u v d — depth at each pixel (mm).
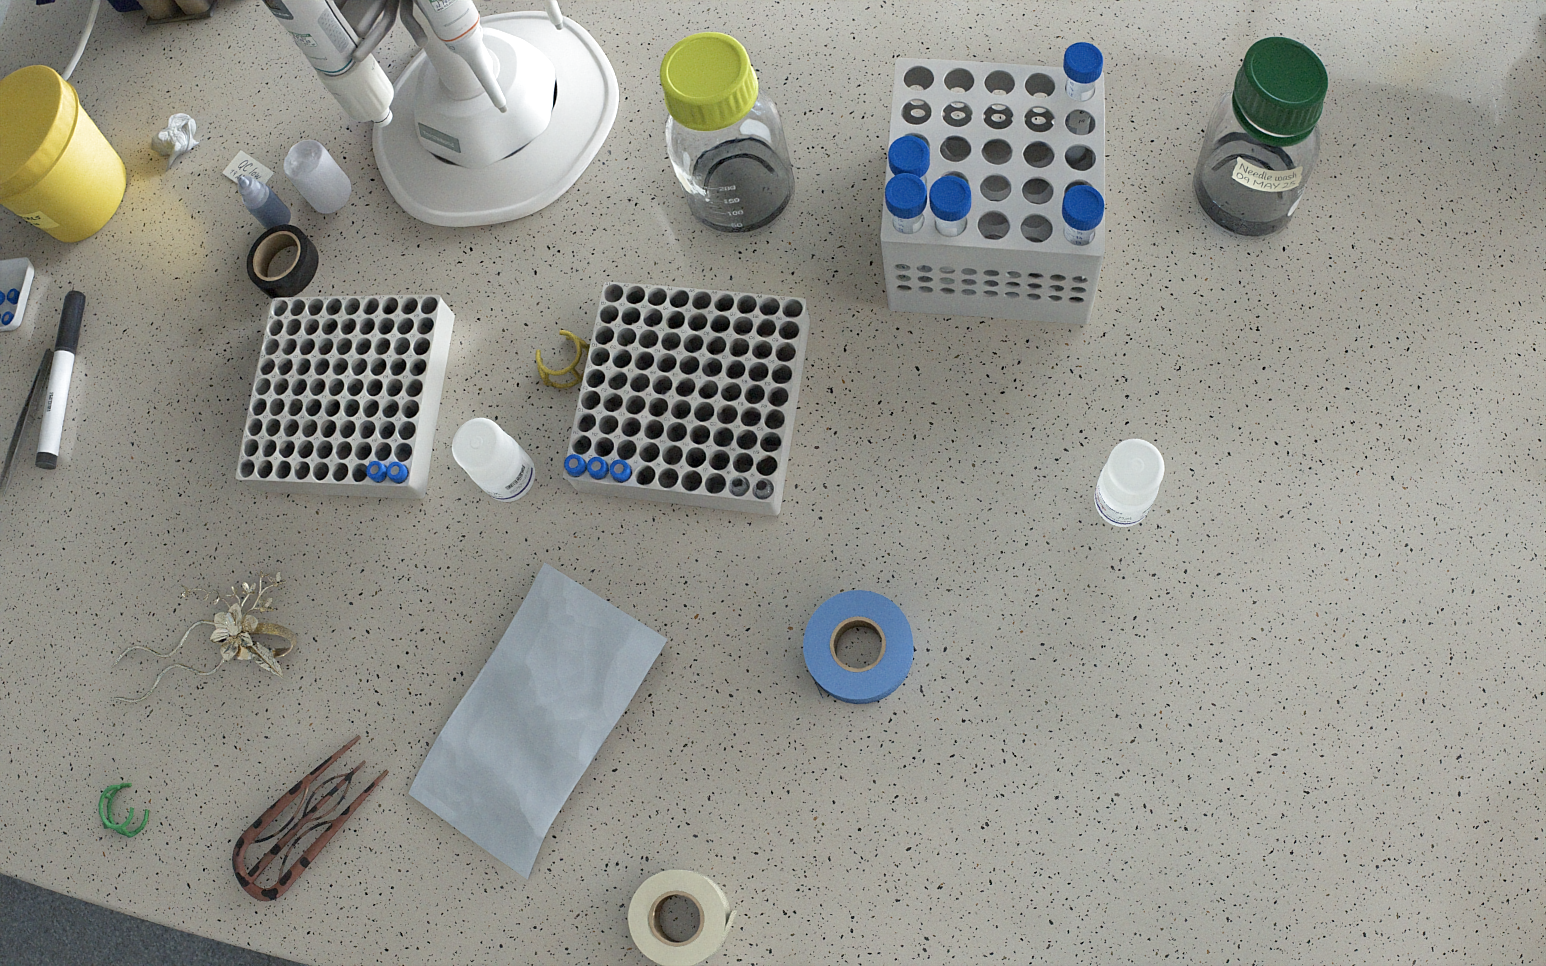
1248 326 765
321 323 821
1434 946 639
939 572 747
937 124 732
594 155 858
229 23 957
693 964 680
